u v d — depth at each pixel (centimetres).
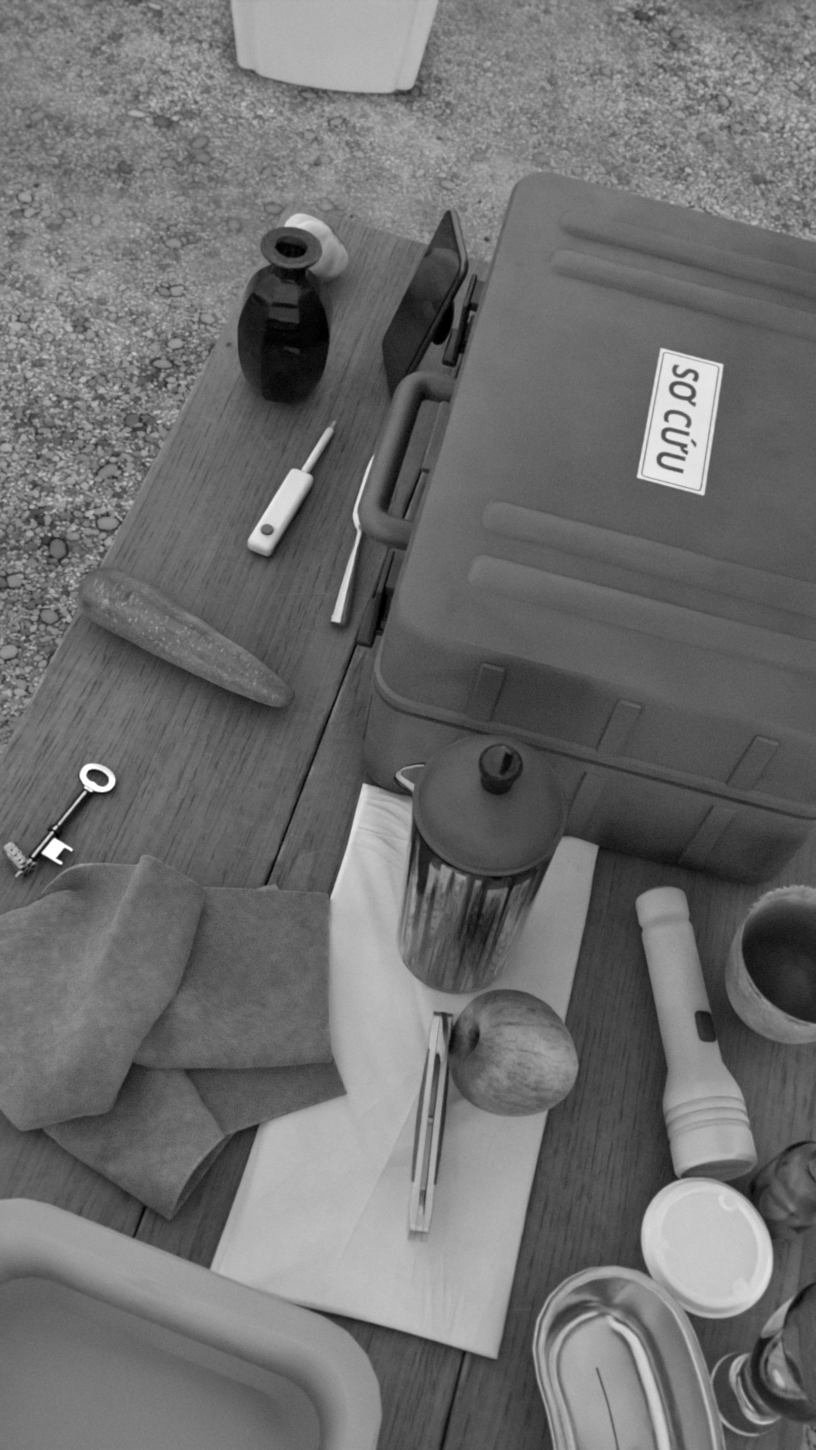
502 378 89.8
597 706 80.6
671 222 100.1
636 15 282.2
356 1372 68.2
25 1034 78.7
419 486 107.6
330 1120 81.5
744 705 79.1
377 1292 76.9
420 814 74.0
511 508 83.8
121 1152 78.0
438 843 73.1
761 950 88.6
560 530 83.5
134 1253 69.7
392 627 80.3
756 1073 86.8
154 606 93.8
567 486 85.8
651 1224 77.9
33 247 225.5
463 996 86.5
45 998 80.7
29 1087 77.1
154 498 103.5
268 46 249.7
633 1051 86.5
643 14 282.7
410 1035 84.8
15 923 83.8
